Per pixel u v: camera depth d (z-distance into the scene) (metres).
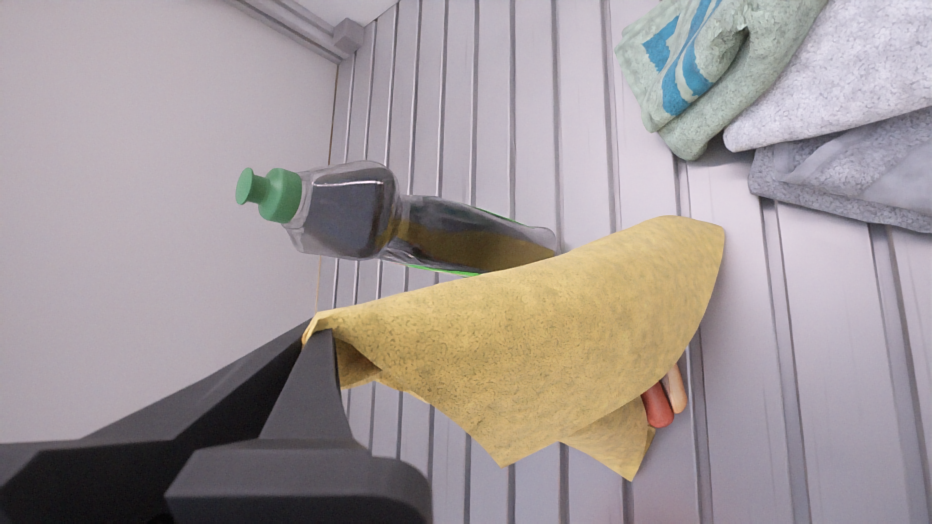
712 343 0.299
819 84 0.231
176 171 0.535
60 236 0.442
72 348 0.441
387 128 0.614
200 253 0.548
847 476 0.242
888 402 0.236
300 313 0.649
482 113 0.488
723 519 0.278
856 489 0.238
